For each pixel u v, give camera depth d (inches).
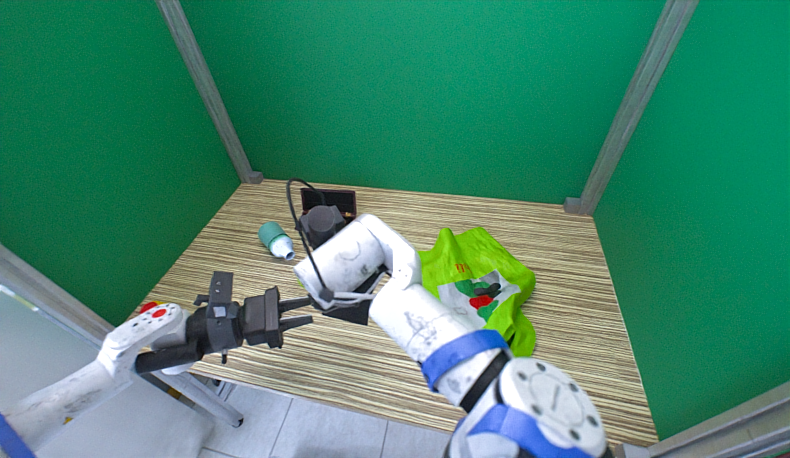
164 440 43.79
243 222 43.91
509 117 35.45
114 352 20.14
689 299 22.12
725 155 20.42
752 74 19.10
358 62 34.97
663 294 24.87
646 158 29.24
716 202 20.72
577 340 29.28
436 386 12.37
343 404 26.99
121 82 31.28
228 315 22.84
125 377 20.53
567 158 37.21
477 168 40.87
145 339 21.06
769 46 18.15
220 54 37.84
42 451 30.23
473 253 36.75
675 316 23.30
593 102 32.45
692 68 24.40
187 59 37.54
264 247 40.35
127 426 38.31
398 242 15.23
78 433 33.14
